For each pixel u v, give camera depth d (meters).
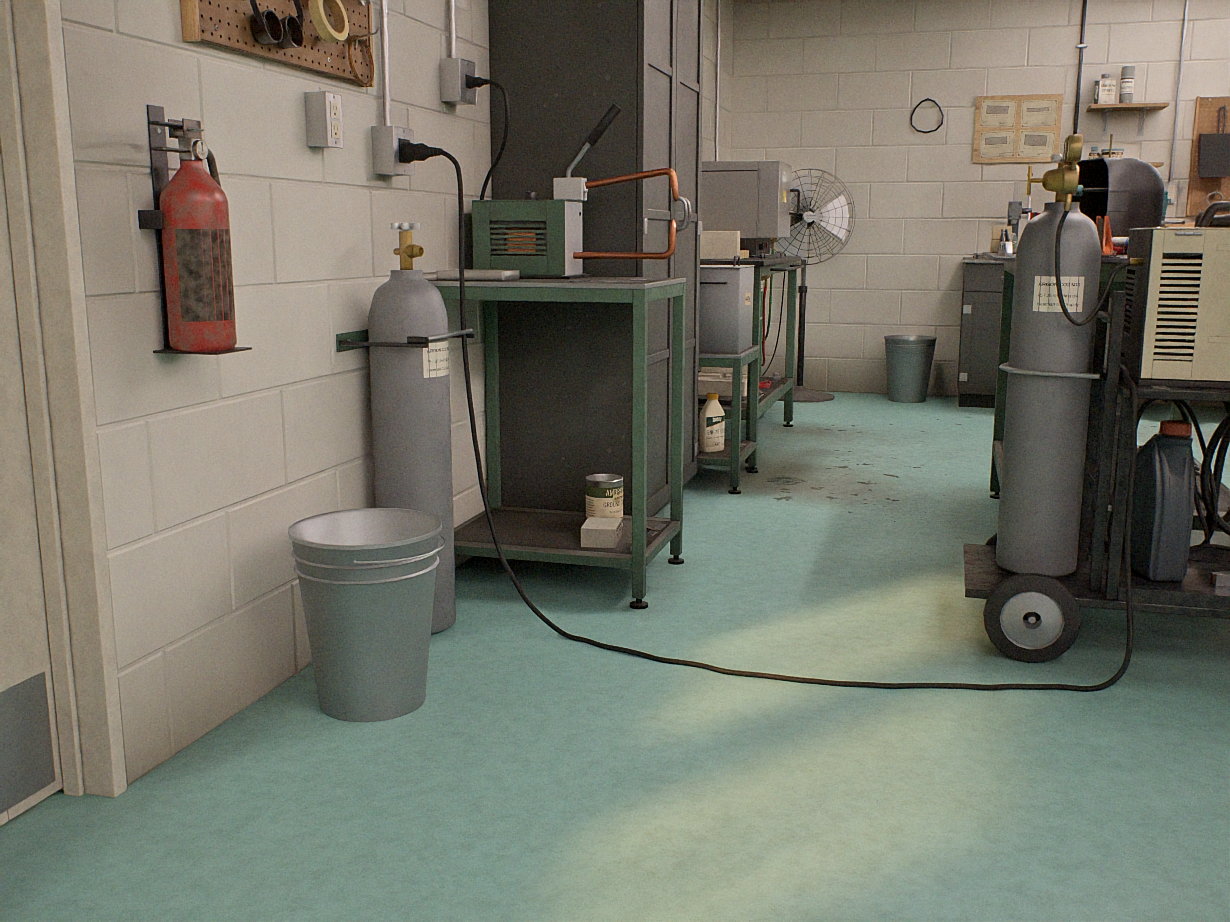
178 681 2.027
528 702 2.268
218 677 2.141
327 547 2.070
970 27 6.275
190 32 1.935
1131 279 2.626
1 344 1.719
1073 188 2.353
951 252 6.513
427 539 2.153
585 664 2.471
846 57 6.477
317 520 2.285
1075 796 1.892
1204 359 2.342
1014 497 2.579
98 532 1.807
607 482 3.078
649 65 3.186
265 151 2.196
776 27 6.550
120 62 1.804
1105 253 3.016
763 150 6.694
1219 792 1.907
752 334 4.437
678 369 3.128
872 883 1.636
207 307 1.884
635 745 2.078
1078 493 2.559
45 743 1.848
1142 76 6.090
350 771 1.974
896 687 2.335
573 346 3.298
